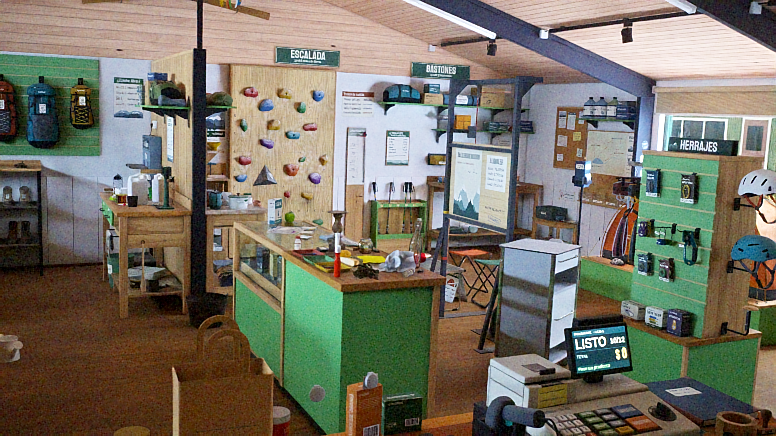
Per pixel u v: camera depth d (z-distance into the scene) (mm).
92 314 6303
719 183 4084
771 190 3889
